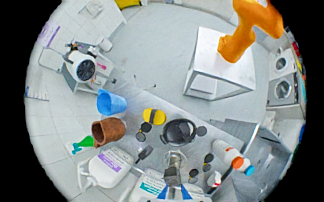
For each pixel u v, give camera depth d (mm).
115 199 187
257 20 122
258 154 619
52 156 123
